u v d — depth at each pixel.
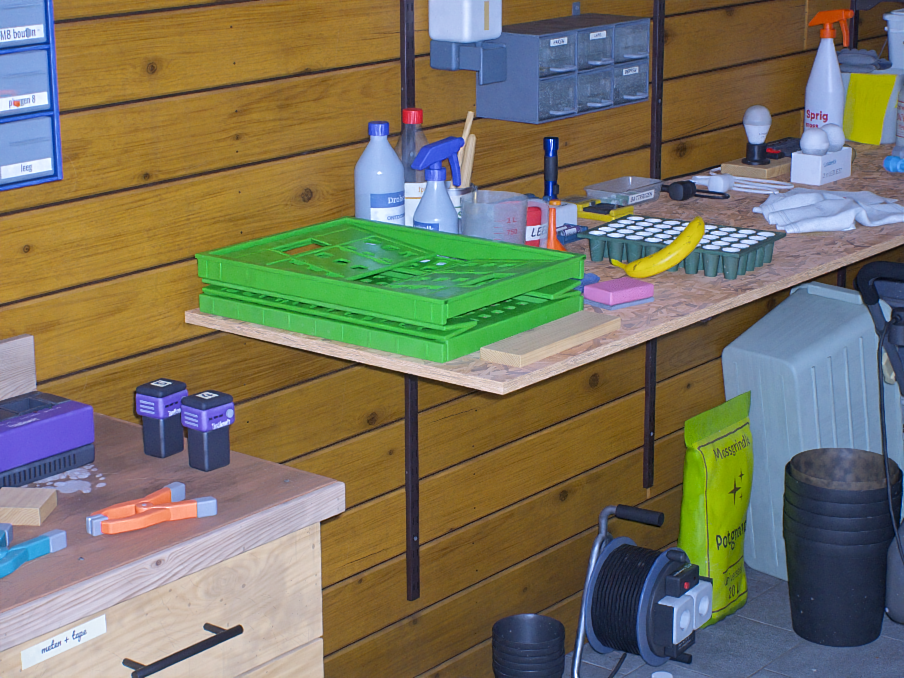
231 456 2.572
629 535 4.207
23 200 2.789
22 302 2.823
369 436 3.475
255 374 3.219
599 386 4.023
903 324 3.911
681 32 4.043
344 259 3.090
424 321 2.765
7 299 2.796
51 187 2.825
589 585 3.889
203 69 3.018
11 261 2.790
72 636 2.189
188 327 3.084
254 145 3.131
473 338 2.807
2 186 2.549
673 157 4.097
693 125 4.137
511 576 3.888
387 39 3.338
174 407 2.553
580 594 4.098
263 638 2.440
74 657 2.197
